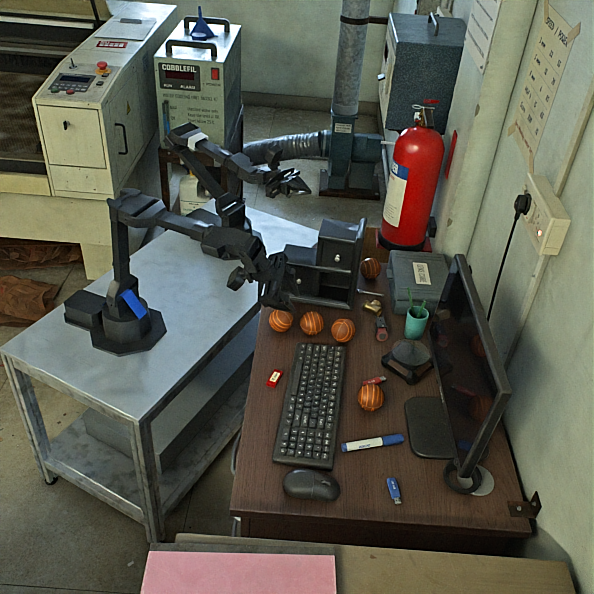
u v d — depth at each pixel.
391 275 1.695
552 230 1.149
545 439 1.172
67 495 1.986
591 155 1.074
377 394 1.341
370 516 1.166
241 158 1.936
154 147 3.116
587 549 0.978
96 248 2.702
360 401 1.350
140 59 2.596
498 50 1.471
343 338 1.515
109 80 2.286
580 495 1.015
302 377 1.414
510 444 1.355
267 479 1.215
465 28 2.028
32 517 1.917
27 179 2.358
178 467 1.925
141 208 1.440
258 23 4.392
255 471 1.228
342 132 3.379
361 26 3.046
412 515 1.174
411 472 1.252
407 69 1.900
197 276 1.962
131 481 1.873
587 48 1.124
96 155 2.284
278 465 1.243
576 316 1.082
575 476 1.038
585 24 1.141
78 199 2.496
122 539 1.881
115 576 1.789
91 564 1.812
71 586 1.758
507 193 1.511
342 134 3.386
